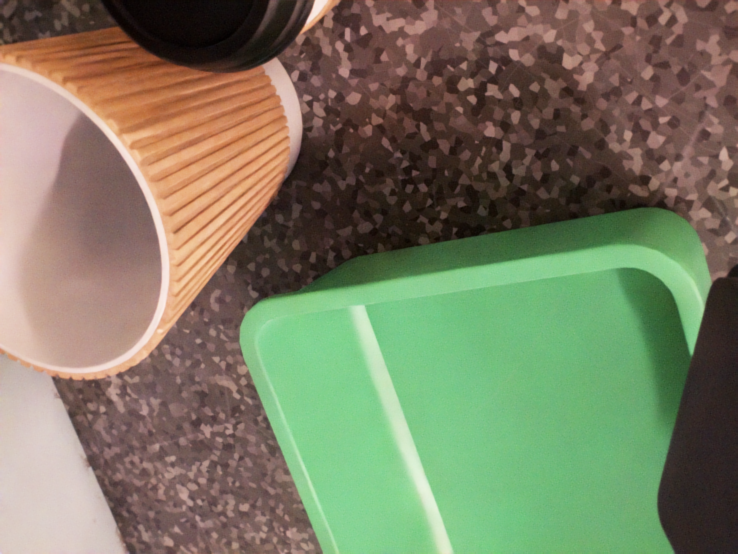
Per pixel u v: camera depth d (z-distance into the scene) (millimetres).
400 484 441
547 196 375
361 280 370
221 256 350
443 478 442
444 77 371
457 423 427
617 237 329
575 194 370
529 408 410
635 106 349
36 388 508
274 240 429
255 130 361
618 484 409
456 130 378
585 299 381
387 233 407
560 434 410
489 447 426
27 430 501
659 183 357
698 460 107
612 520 417
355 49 380
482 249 364
